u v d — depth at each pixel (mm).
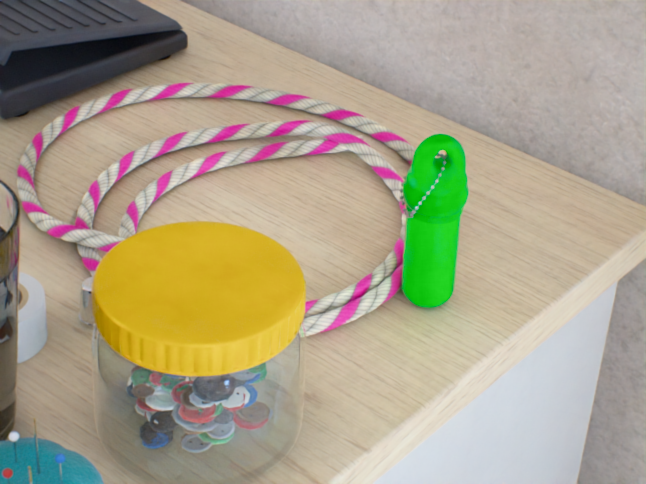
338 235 840
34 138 894
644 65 883
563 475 970
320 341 759
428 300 776
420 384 734
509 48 946
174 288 649
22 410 704
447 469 811
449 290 778
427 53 994
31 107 930
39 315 731
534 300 798
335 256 823
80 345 746
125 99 946
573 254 836
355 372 739
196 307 638
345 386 730
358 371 740
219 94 960
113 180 866
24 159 873
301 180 887
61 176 877
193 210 854
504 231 852
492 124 982
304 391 725
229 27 1052
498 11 939
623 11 877
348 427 705
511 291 803
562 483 975
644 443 1012
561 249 839
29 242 819
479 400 807
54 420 699
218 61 1008
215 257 670
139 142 914
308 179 888
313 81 991
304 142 906
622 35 885
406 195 745
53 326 758
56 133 907
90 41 982
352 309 768
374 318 777
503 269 820
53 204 852
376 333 767
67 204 853
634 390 998
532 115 956
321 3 1040
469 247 837
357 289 783
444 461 803
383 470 710
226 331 625
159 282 652
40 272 796
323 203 867
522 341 780
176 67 998
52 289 784
